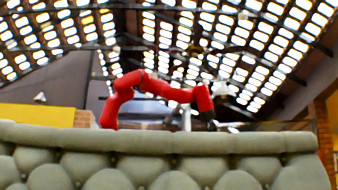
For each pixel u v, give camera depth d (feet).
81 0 14.981
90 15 16.400
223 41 15.406
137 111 26.372
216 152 3.303
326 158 12.674
